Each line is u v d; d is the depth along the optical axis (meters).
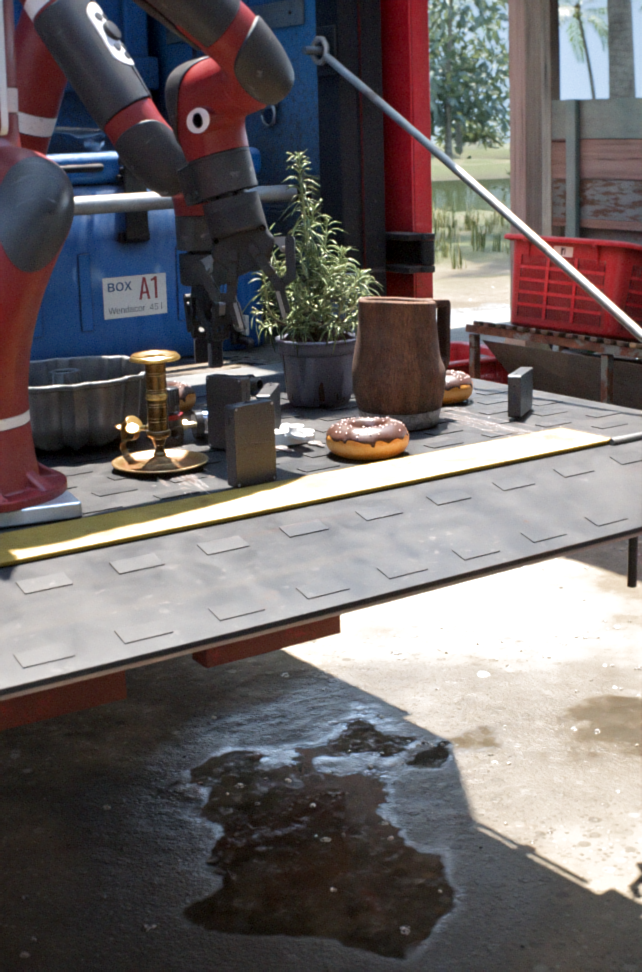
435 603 3.509
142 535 1.450
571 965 1.939
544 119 8.979
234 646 2.663
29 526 1.514
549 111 8.930
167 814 2.434
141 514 1.526
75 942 2.031
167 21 1.611
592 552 3.890
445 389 2.097
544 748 2.657
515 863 2.232
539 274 4.861
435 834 2.339
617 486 1.704
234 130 1.777
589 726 2.749
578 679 2.990
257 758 2.653
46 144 2.186
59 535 1.452
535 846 2.285
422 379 1.914
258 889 2.177
